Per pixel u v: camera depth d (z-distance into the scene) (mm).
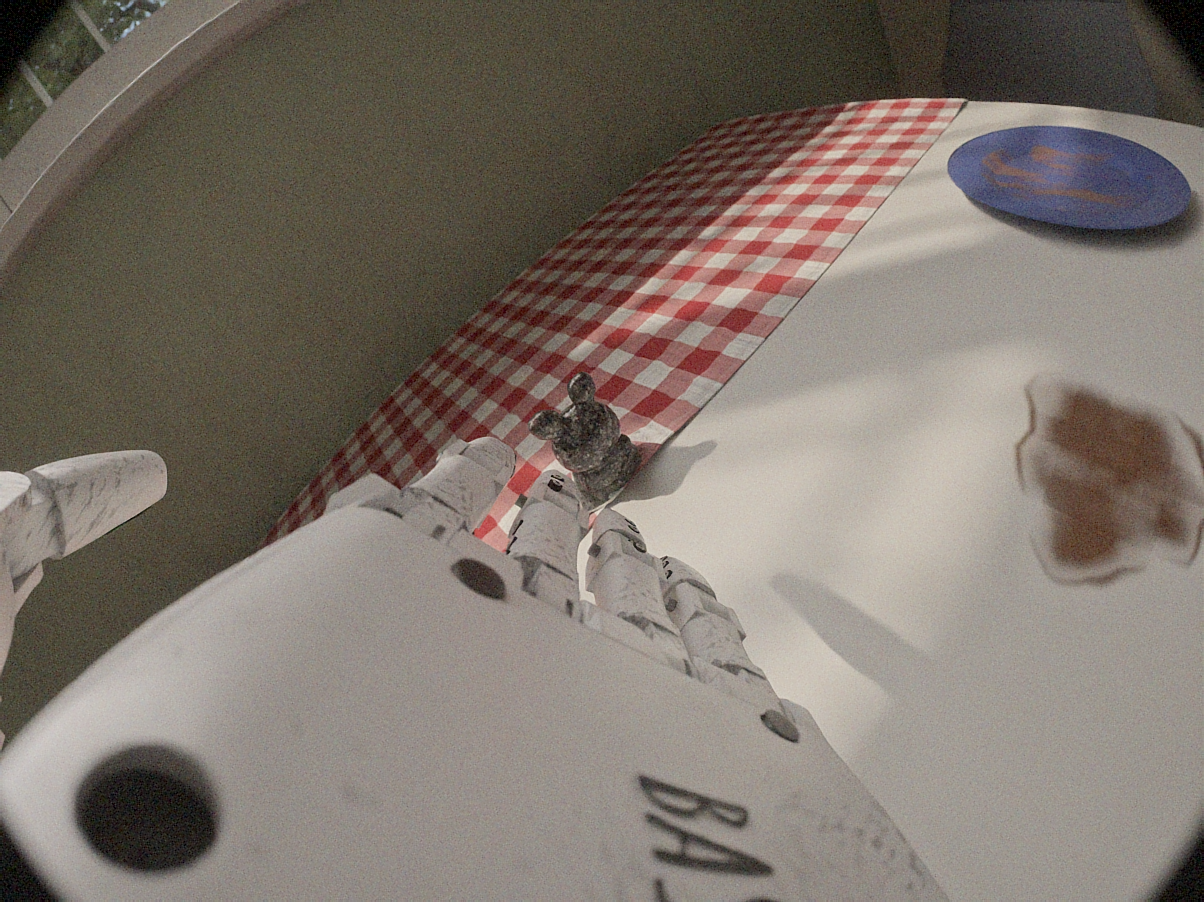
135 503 58
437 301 531
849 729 131
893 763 116
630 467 247
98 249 285
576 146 551
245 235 379
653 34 536
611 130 568
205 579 458
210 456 428
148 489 62
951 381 189
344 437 520
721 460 232
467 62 432
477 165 493
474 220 518
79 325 295
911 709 124
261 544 471
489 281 558
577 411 221
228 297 390
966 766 103
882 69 852
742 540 198
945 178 286
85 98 228
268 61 315
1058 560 122
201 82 284
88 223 268
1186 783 55
